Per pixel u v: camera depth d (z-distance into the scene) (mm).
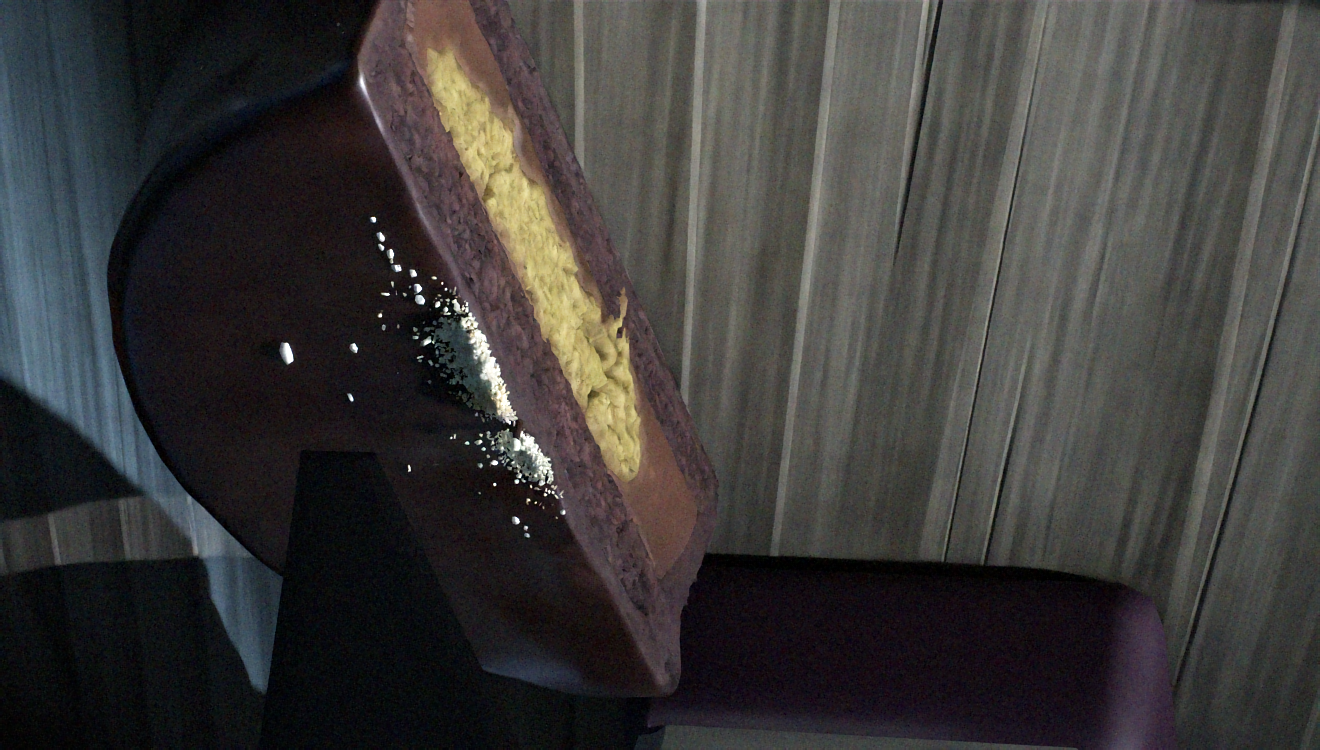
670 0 250
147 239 246
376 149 232
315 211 239
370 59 230
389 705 58
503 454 253
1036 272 262
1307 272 256
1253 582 283
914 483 284
